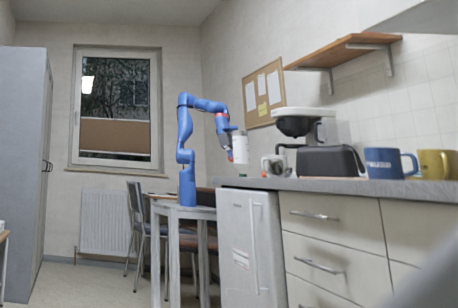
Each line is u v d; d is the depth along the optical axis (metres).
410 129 1.517
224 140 2.074
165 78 4.147
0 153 2.808
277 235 1.421
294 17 2.384
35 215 2.694
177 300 1.953
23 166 2.766
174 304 1.947
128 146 4.114
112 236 3.694
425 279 0.283
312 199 1.241
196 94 4.066
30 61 2.975
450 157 0.991
